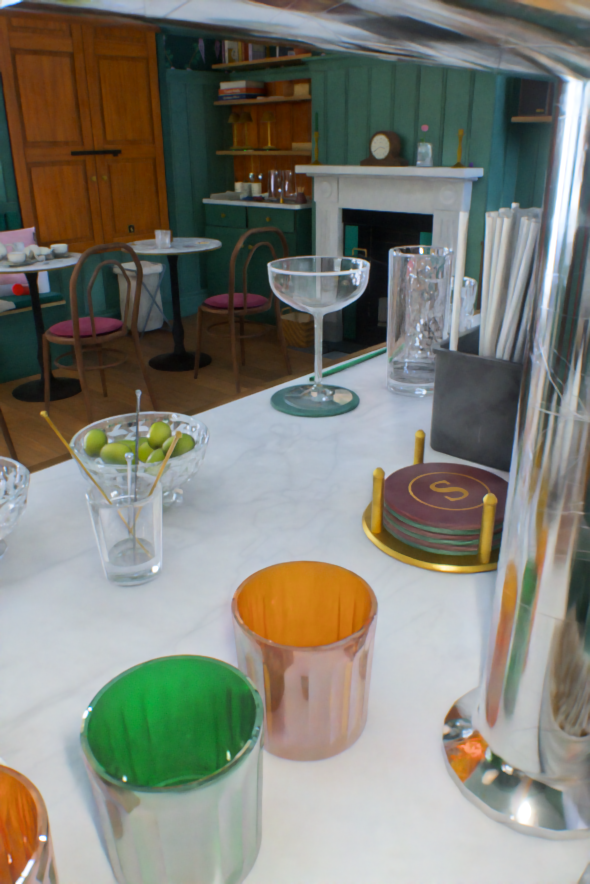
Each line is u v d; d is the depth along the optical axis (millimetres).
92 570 449
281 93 5013
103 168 4690
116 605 415
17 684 354
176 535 488
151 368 4305
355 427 666
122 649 378
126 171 4829
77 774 302
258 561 457
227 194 5255
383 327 4624
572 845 268
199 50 5034
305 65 4743
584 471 225
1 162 4200
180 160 5170
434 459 598
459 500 471
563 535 236
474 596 419
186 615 405
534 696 265
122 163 4792
